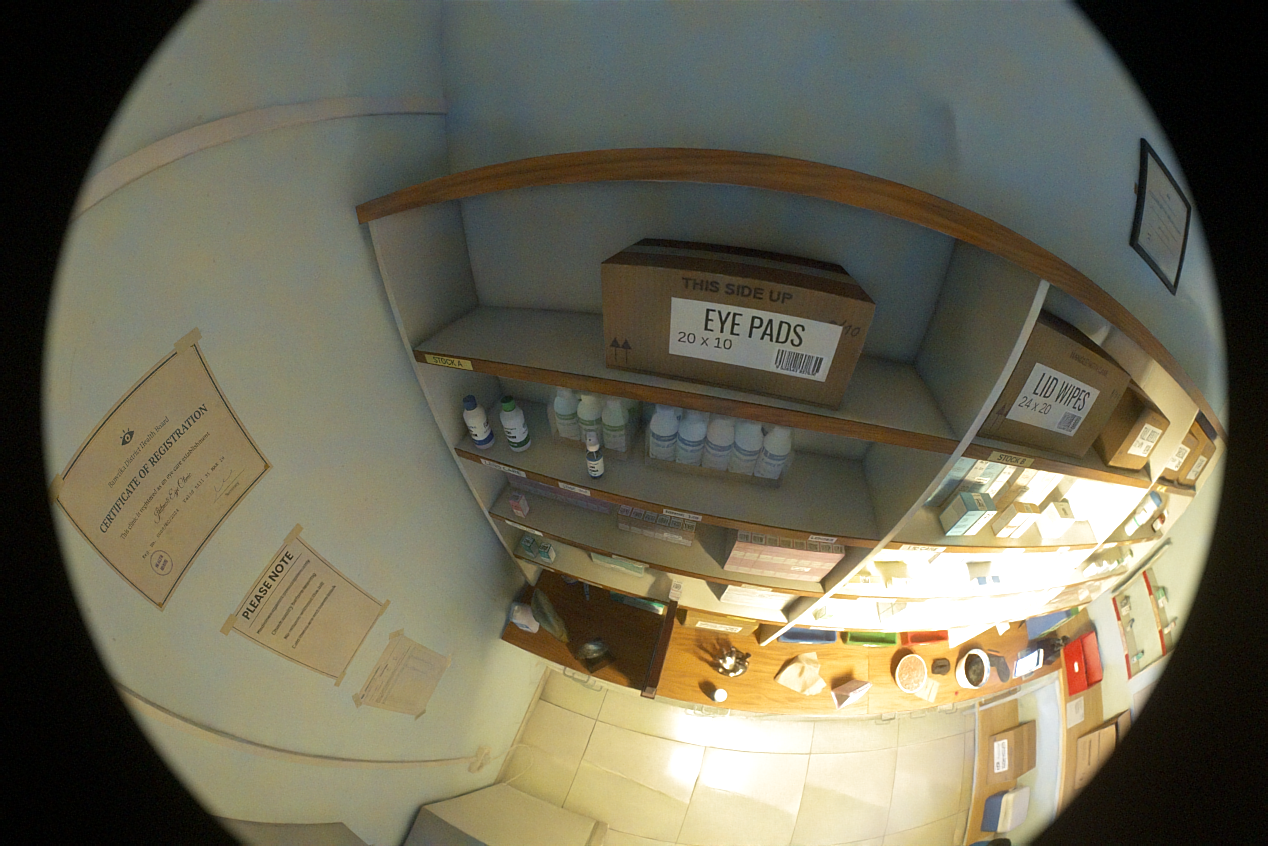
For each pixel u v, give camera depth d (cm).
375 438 48.7
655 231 47.1
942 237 32.5
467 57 35.6
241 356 23.5
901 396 38.2
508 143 45.7
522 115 42.1
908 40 18.5
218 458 20.7
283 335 29.4
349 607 41.1
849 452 60.0
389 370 50.1
